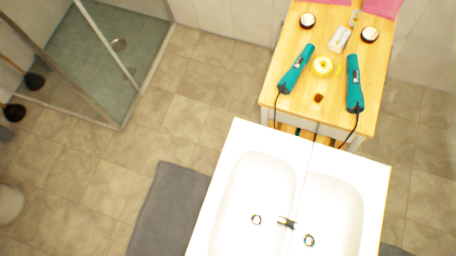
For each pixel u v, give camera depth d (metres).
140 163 2.114
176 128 2.187
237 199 1.250
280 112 1.361
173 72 2.362
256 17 2.130
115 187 2.068
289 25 1.445
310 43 1.343
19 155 2.216
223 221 1.210
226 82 2.289
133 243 1.914
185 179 2.035
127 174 2.094
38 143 2.238
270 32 2.210
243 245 1.189
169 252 1.881
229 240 1.198
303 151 1.166
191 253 1.070
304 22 1.413
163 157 2.115
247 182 1.272
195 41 2.450
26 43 1.346
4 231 2.029
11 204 1.980
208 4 2.195
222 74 2.318
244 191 1.261
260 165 1.268
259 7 2.040
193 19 2.407
